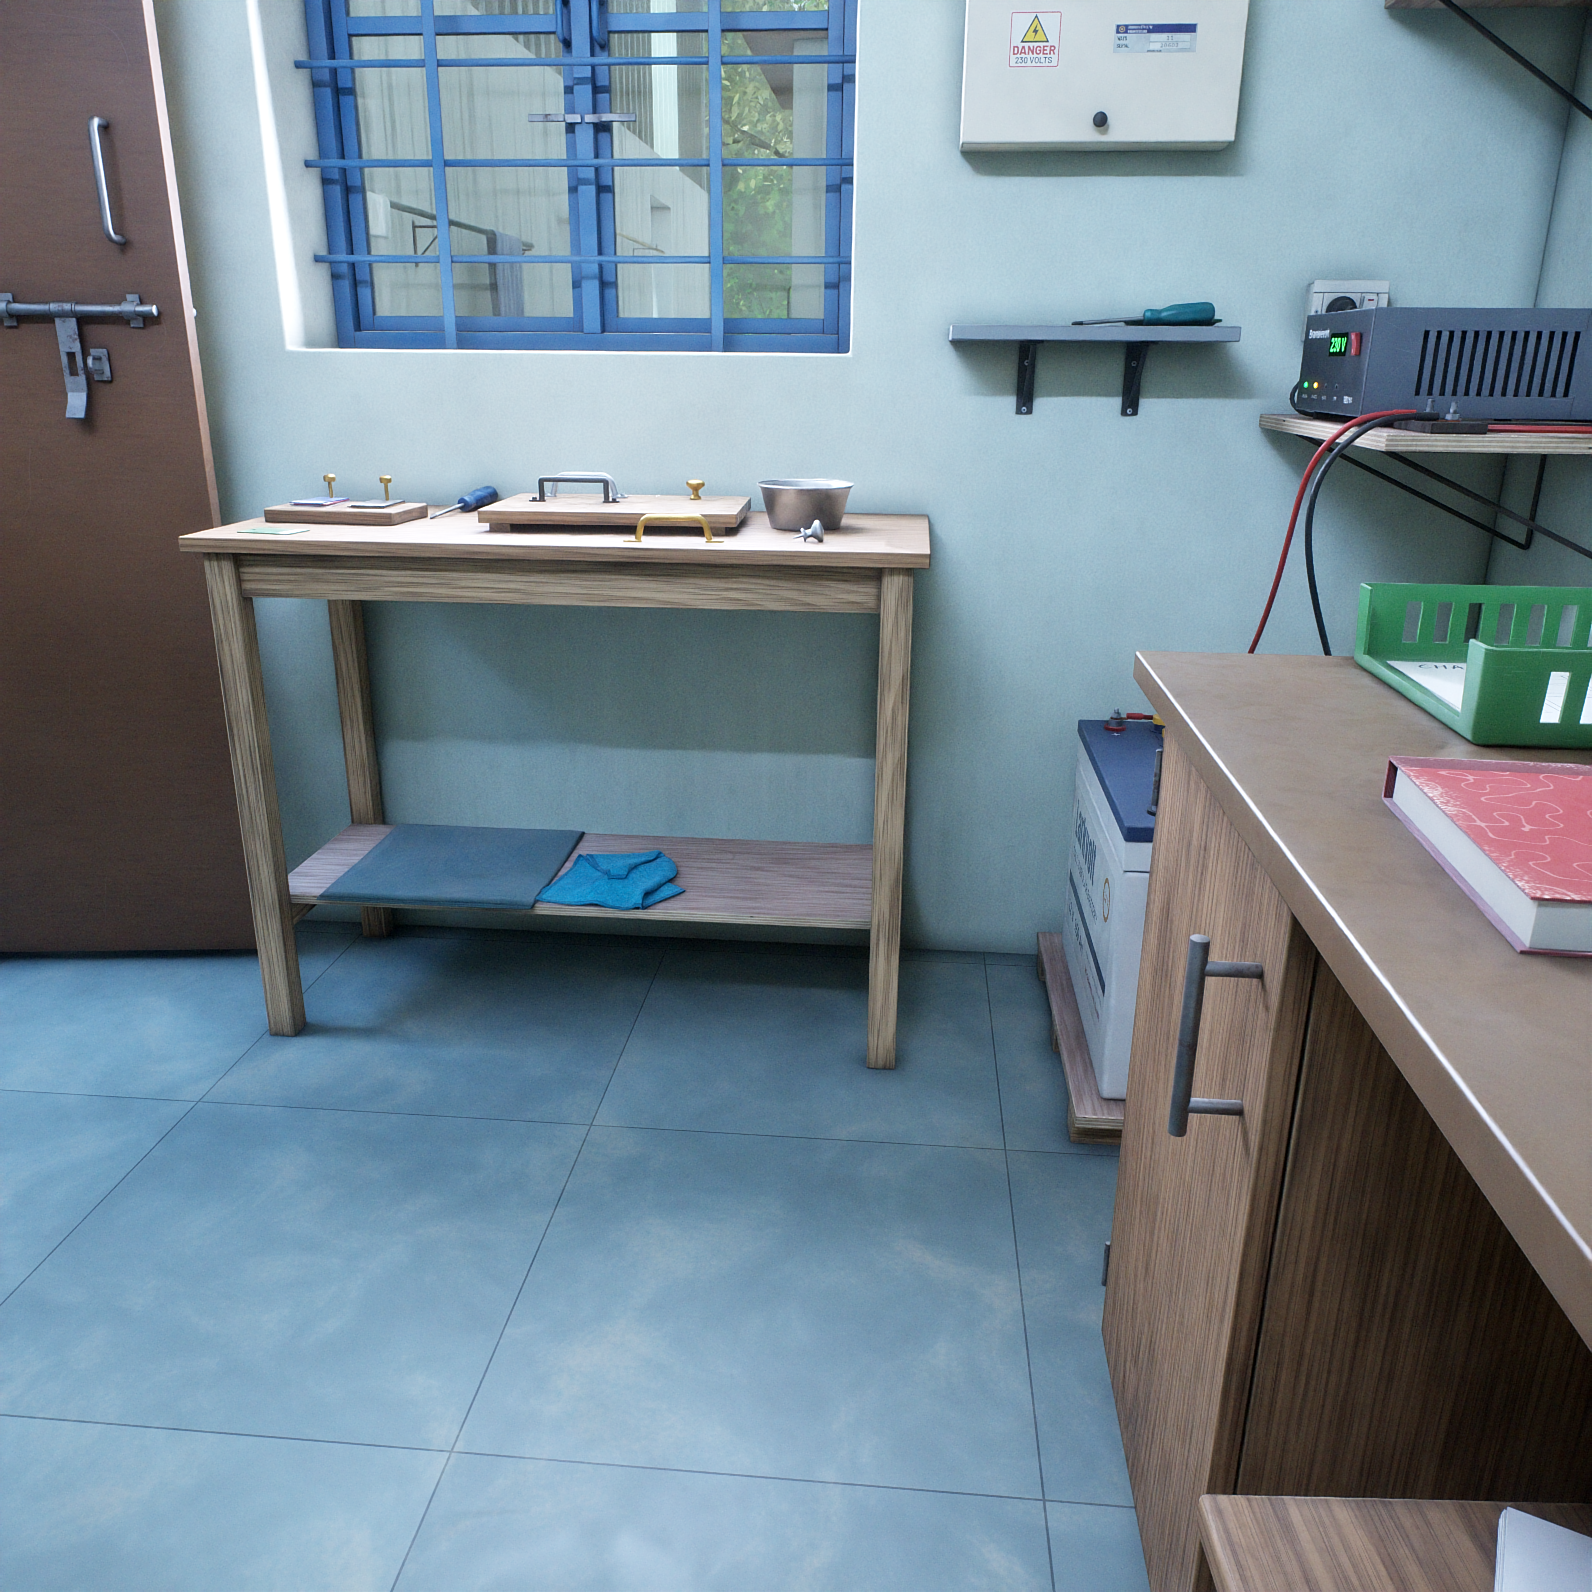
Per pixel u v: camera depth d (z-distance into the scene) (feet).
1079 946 6.461
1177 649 6.855
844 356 6.536
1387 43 5.887
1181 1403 3.104
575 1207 5.223
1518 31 5.826
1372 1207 2.564
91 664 6.751
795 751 7.229
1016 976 7.220
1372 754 2.657
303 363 6.788
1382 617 3.434
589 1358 4.435
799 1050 6.425
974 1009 6.848
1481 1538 2.066
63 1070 6.184
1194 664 3.437
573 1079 6.148
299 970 6.524
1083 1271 4.883
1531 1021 1.580
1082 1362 4.438
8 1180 5.359
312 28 6.852
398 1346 4.481
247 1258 4.910
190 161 6.517
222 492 7.050
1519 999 1.635
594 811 7.456
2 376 6.279
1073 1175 5.458
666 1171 5.459
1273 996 2.478
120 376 6.305
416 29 6.882
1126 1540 3.769
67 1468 3.978
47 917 7.192
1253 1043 2.603
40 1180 5.361
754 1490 3.924
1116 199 6.192
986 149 6.108
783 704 7.148
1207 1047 2.982
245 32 6.303
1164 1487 3.253
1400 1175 2.536
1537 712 2.674
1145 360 6.411
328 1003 6.847
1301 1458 2.777
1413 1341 2.656
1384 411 4.931
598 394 6.703
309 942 7.556
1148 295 6.315
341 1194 5.290
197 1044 6.428
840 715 7.139
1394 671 3.321
